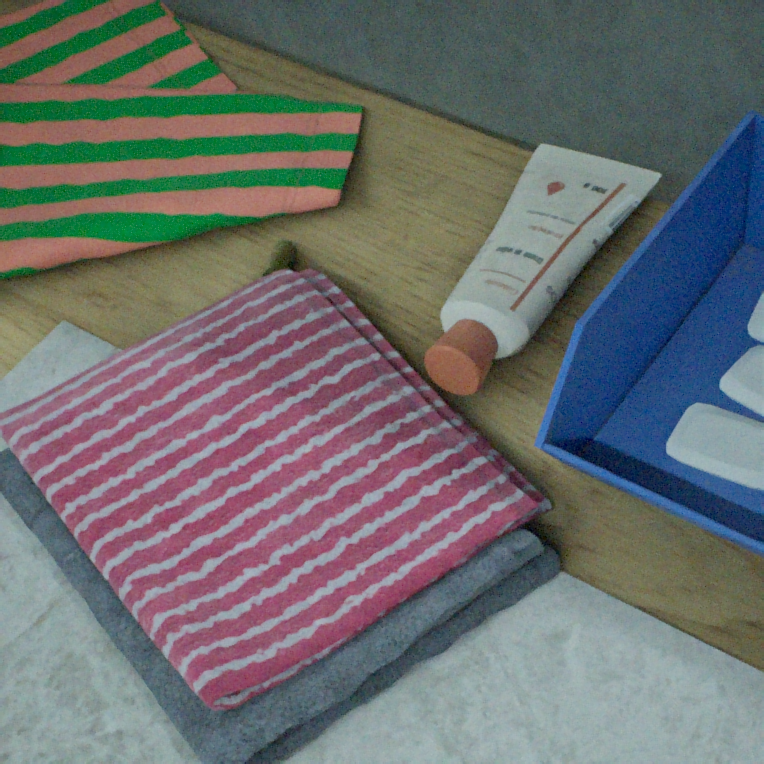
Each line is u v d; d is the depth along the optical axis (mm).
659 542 551
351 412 569
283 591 525
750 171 590
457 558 524
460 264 642
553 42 688
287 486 552
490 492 540
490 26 704
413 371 588
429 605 521
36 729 531
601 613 534
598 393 557
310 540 537
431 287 636
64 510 556
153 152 697
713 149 679
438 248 649
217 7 819
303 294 611
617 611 534
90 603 547
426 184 673
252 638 512
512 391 599
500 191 666
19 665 547
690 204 551
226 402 578
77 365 630
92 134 710
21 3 784
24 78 743
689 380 581
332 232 662
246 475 557
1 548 579
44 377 628
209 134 701
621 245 639
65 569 558
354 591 522
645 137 699
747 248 618
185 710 511
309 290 613
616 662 522
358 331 602
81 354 633
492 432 588
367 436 561
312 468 555
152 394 584
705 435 559
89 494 559
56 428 579
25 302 657
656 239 538
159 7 766
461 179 673
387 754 511
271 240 663
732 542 535
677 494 551
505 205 660
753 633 525
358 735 516
